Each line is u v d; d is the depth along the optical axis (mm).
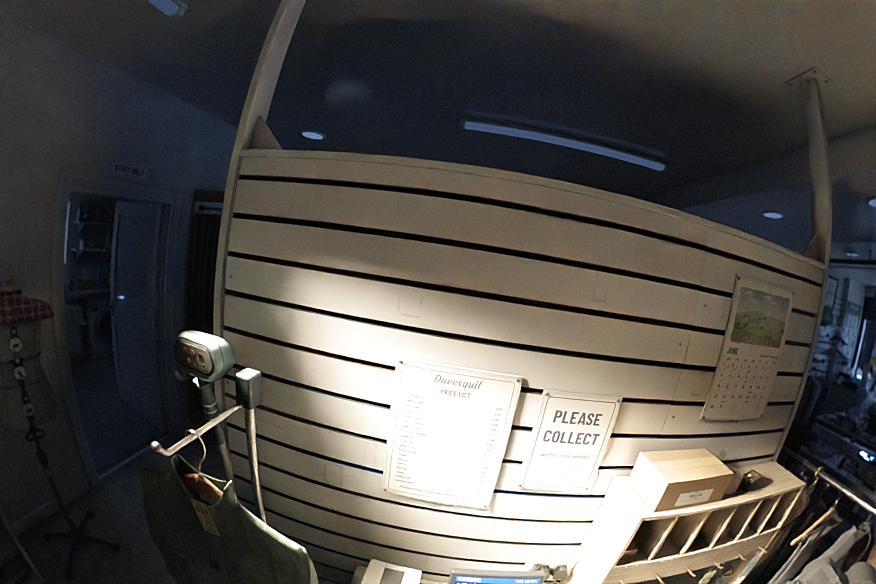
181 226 2079
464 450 713
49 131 791
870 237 1293
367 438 738
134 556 888
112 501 1144
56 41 608
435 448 718
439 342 701
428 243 686
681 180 2093
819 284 614
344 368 723
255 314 731
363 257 698
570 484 702
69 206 2318
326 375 728
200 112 1960
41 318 719
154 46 999
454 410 706
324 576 802
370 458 739
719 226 626
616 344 672
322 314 716
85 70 871
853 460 1093
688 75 931
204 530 431
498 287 682
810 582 203
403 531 754
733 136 1210
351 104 1920
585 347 678
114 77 1093
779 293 617
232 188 710
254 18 965
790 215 1830
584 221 657
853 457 1104
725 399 653
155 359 2013
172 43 1019
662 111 1277
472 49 1184
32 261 852
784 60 563
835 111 589
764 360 635
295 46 1222
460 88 1564
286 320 725
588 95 1359
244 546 429
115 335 2125
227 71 1412
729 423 661
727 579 549
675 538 582
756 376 640
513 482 717
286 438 754
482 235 676
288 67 1426
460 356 700
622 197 643
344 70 1468
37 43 511
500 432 703
